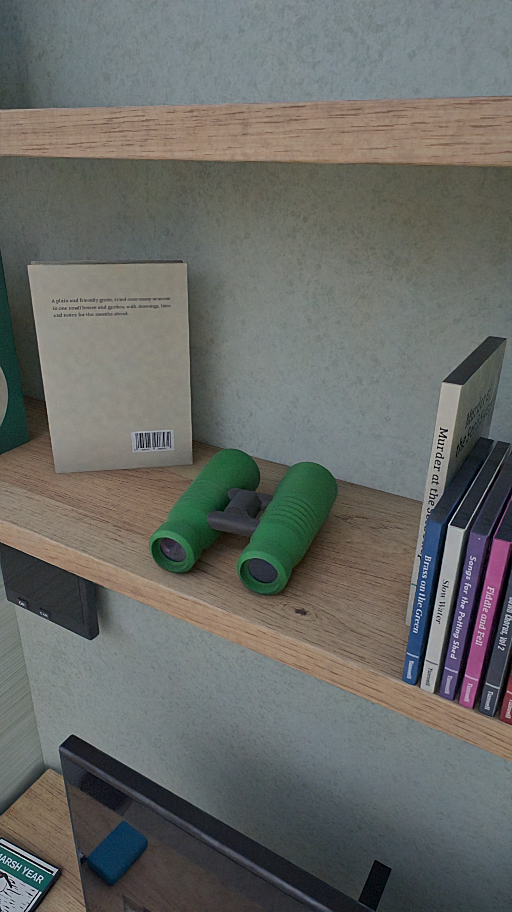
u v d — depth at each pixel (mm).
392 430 629
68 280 601
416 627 397
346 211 572
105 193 701
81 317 617
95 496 639
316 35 530
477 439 477
